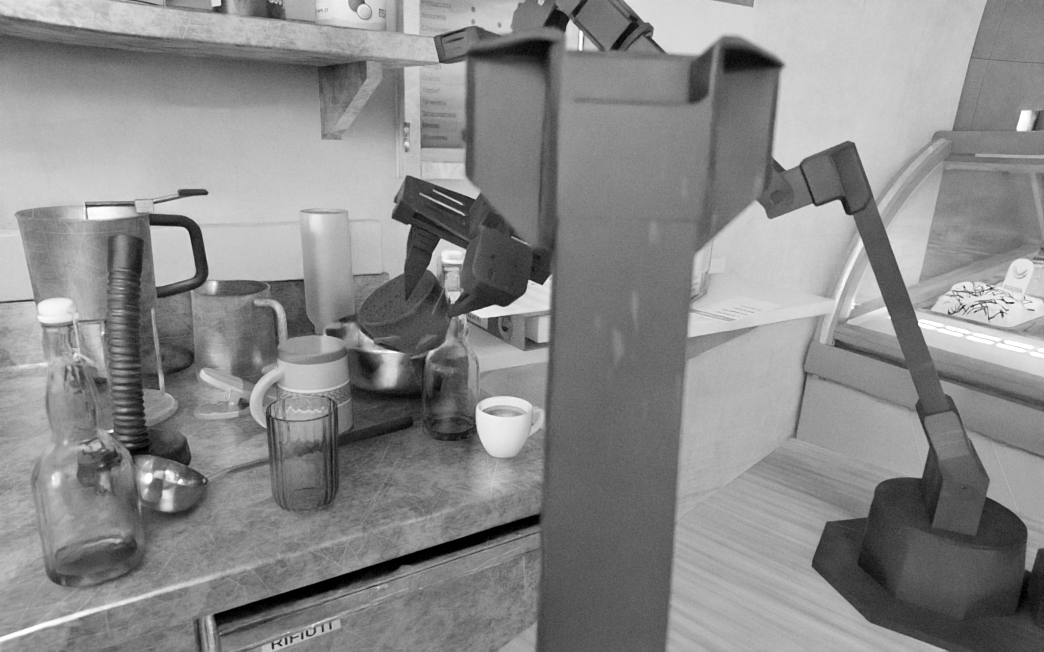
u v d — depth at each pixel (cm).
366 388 93.2
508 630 80.6
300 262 116.3
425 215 56.6
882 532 66.5
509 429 77.5
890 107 196.6
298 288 119.3
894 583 65.2
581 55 21.3
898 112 199.2
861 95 188.4
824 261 200.1
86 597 55.0
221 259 109.7
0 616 53.2
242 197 113.0
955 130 216.9
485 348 109.4
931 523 63.9
